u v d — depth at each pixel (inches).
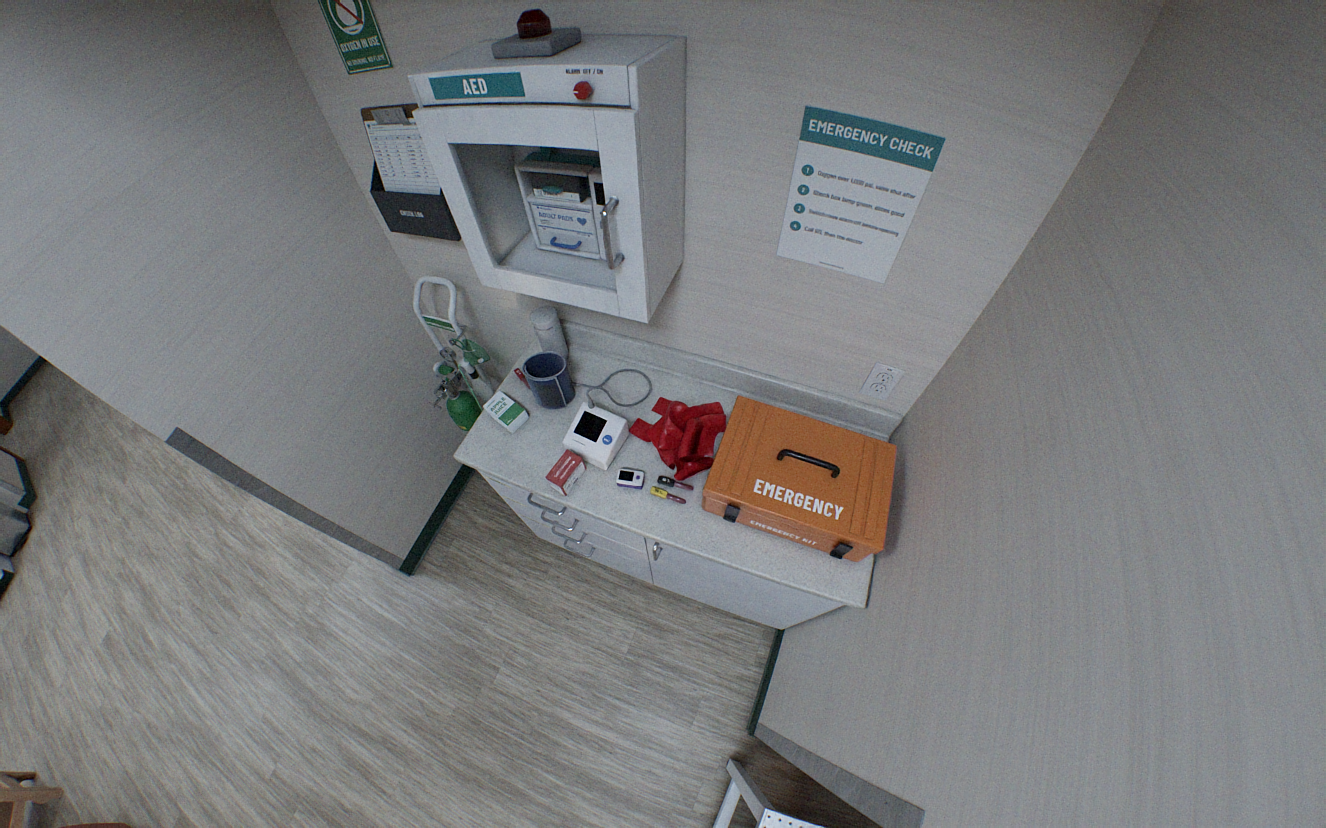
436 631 62.85
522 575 68.01
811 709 34.87
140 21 15.97
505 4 21.33
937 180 21.36
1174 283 10.16
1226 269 7.96
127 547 69.27
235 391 33.82
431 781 50.09
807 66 19.44
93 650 55.26
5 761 37.16
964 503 22.74
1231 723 4.96
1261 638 5.06
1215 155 8.15
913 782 16.42
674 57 19.84
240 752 49.38
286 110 29.51
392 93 29.20
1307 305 5.30
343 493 50.56
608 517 37.51
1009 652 14.37
